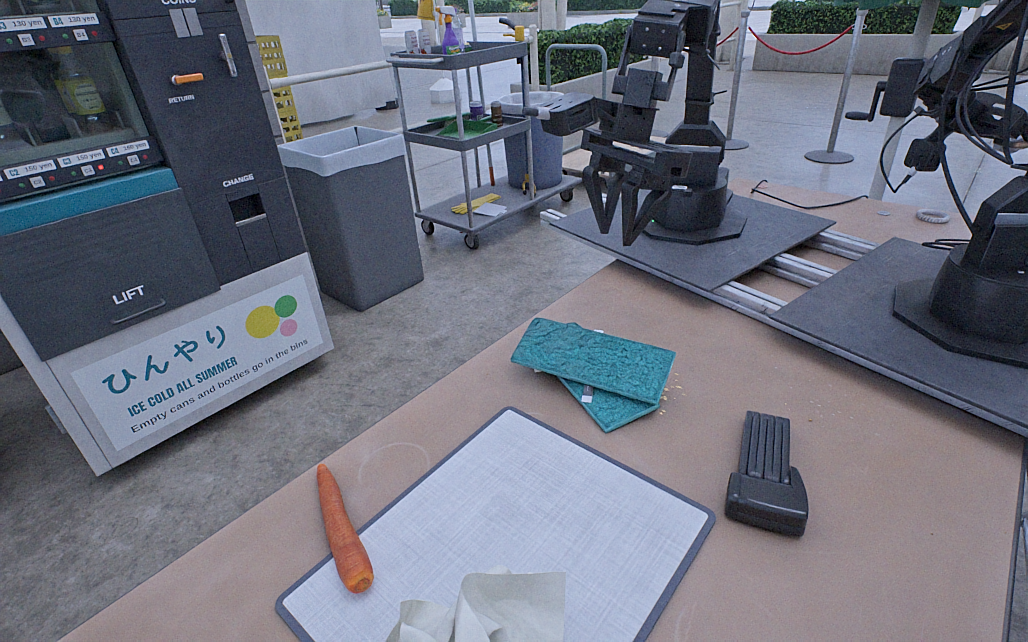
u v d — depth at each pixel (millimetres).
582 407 665
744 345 754
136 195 1345
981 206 648
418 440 634
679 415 643
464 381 723
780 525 492
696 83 892
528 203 2880
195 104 1384
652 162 539
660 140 3873
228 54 1368
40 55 1619
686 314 831
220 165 1471
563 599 428
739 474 527
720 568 476
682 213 978
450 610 413
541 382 711
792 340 757
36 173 1215
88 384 1386
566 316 847
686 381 695
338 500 542
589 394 661
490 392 700
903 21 5892
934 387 609
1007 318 643
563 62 4537
